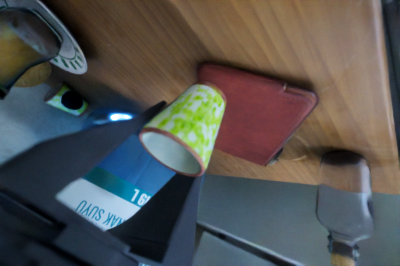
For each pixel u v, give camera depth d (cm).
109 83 26.1
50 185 6.6
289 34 11.3
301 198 36.5
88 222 7.1
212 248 46.7
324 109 14.7
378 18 9.2
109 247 7.5
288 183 40.2
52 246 6.7
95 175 21.5
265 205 40.5
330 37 10.5
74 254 6.7
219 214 47.1
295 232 33.6
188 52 15.7
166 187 13.8
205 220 48.8
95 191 20.7
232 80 14.5
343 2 9.2
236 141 22.0
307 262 30.0
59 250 6.8
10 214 6.2
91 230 7.1
